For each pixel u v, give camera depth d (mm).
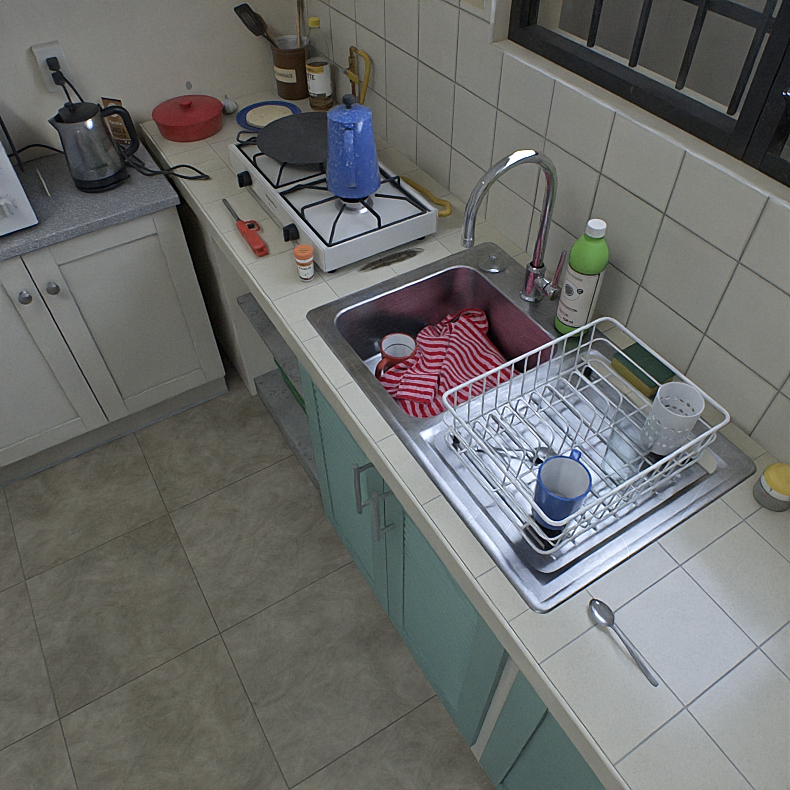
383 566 1534
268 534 2018
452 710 1518
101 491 2127
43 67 1691
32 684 1712
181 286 1932
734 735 810
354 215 1476
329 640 1794
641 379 1180
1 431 1930
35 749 1603
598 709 835
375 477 1271
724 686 851
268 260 1483
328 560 1958
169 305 1963
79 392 1983
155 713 1665
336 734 1631
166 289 1920
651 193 1111
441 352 1412
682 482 1075
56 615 1842
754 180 957
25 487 2138
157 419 2318
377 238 1430
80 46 1739
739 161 994
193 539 2007
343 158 1390
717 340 1114
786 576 955
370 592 1888
